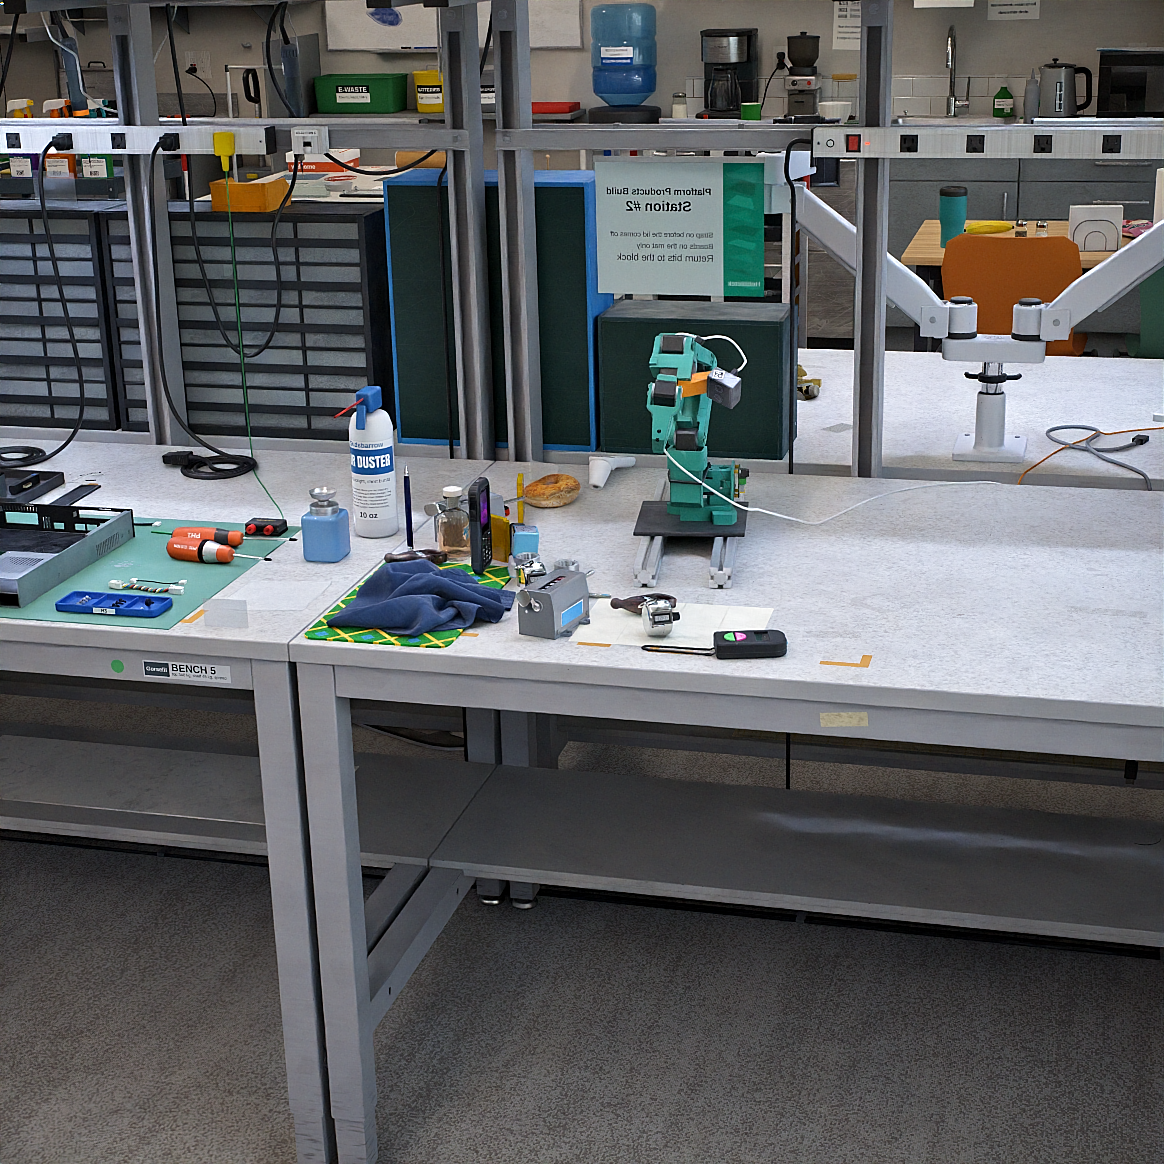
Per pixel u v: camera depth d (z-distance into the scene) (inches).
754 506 119.05
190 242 134.76
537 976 130.13
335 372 135.09
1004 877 117.70
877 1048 120.86
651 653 95.76
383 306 135.48
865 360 123.46
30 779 134.69
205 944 135.35
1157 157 112.08
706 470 110.32
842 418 139.13
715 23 315.06
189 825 127.37
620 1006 126.28
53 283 138.49
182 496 124.33
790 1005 125.87
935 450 130.28
